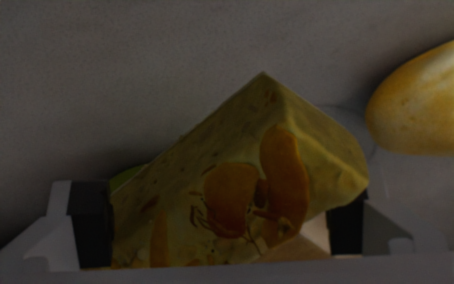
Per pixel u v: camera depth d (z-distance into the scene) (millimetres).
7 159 516
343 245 275
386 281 228
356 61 480
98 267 282
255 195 263
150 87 484
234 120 272
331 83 489
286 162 252
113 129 504
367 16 459
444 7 458
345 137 265
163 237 281
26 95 484
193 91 488
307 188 256
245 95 275
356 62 480
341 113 505
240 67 478
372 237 268
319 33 465
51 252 269
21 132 502
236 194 264
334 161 251
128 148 515
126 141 511
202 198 269
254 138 258
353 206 268
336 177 254
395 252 247
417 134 467
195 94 490
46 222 271
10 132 502
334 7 454
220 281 233
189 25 458
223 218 270
